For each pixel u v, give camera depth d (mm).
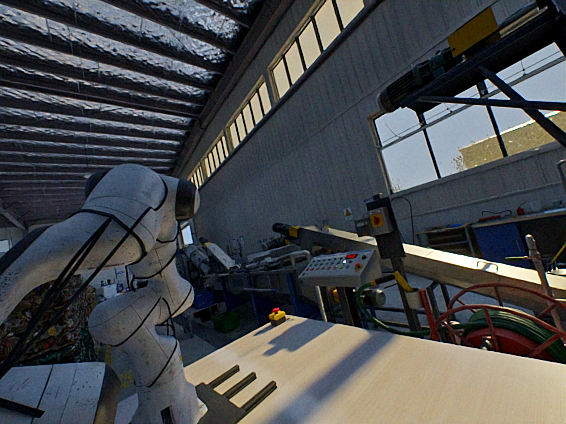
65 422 202
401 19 4424
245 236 10360
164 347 577
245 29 7874
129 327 529
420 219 4571
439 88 1411
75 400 213
